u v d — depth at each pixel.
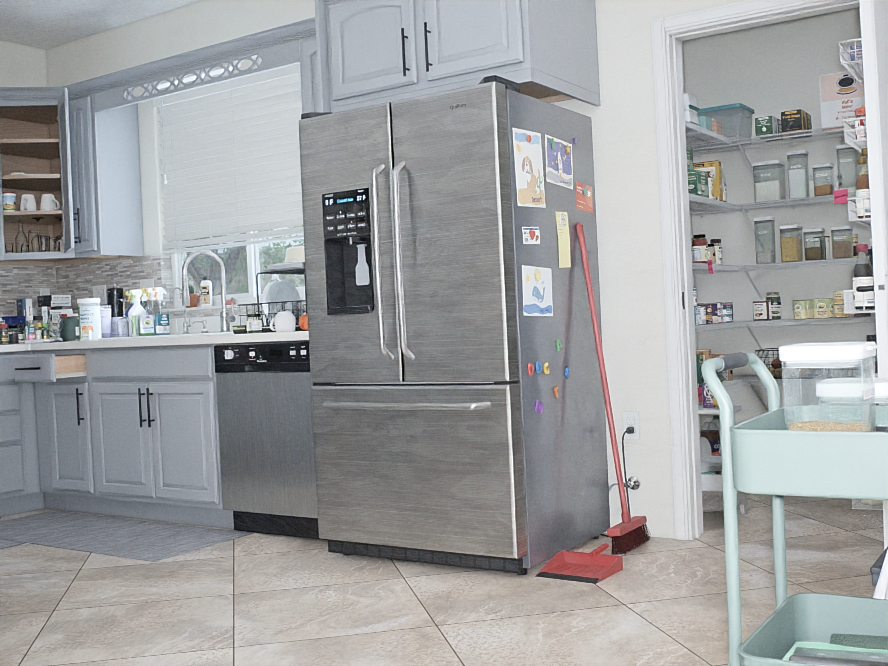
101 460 5.056
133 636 3.080
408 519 3.752
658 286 4.074
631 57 4.102
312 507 4.293
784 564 1.557
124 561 4.118
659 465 4.097
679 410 4.025
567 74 3.929
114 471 5.005
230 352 4.504
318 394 3.971
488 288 3.528
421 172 3.667
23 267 6.023
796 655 1.336
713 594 3.242
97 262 5.983
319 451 3.978
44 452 5.350
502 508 3.527
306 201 3.971
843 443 1.237
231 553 4.185
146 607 3.405
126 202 5.663
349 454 3.895
